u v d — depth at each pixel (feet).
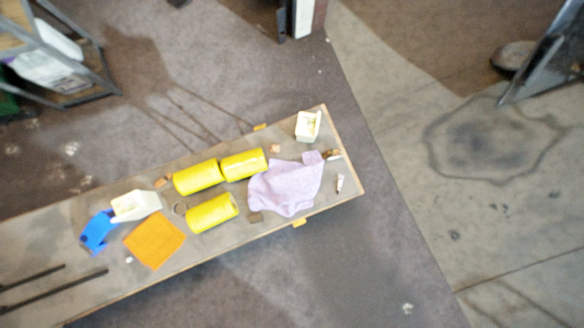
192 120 5.576
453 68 5.776
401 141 5.543
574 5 3.933
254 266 5.156
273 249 5.203
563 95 5.691
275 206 2.793
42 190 5.348
